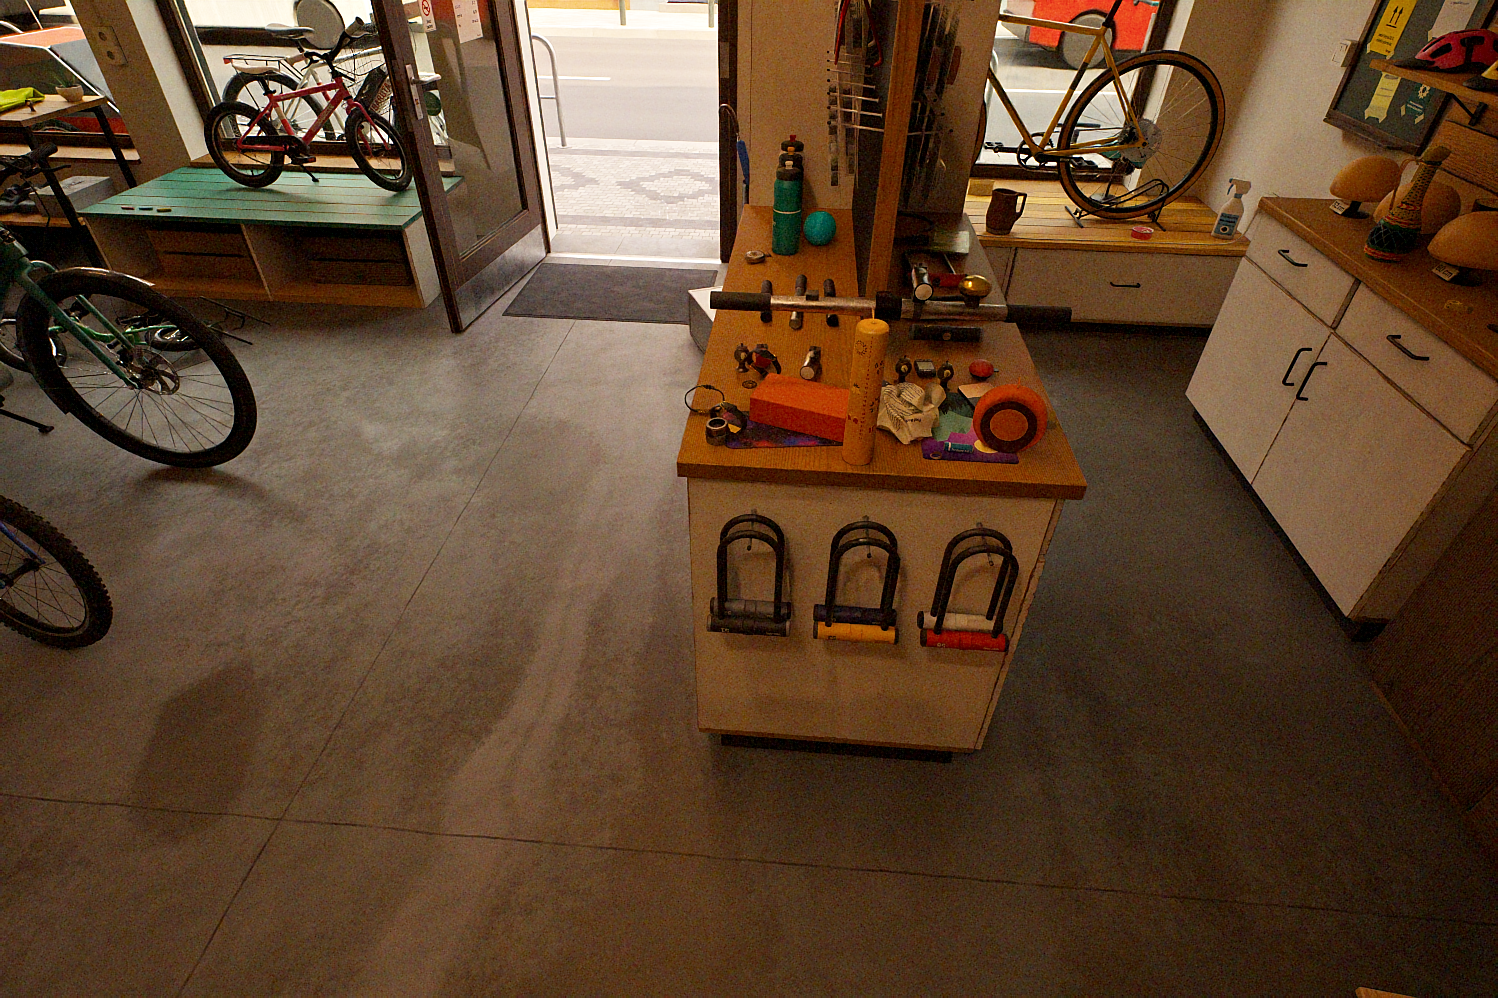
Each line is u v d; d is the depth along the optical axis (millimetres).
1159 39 3725
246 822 1725
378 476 2746
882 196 1414
